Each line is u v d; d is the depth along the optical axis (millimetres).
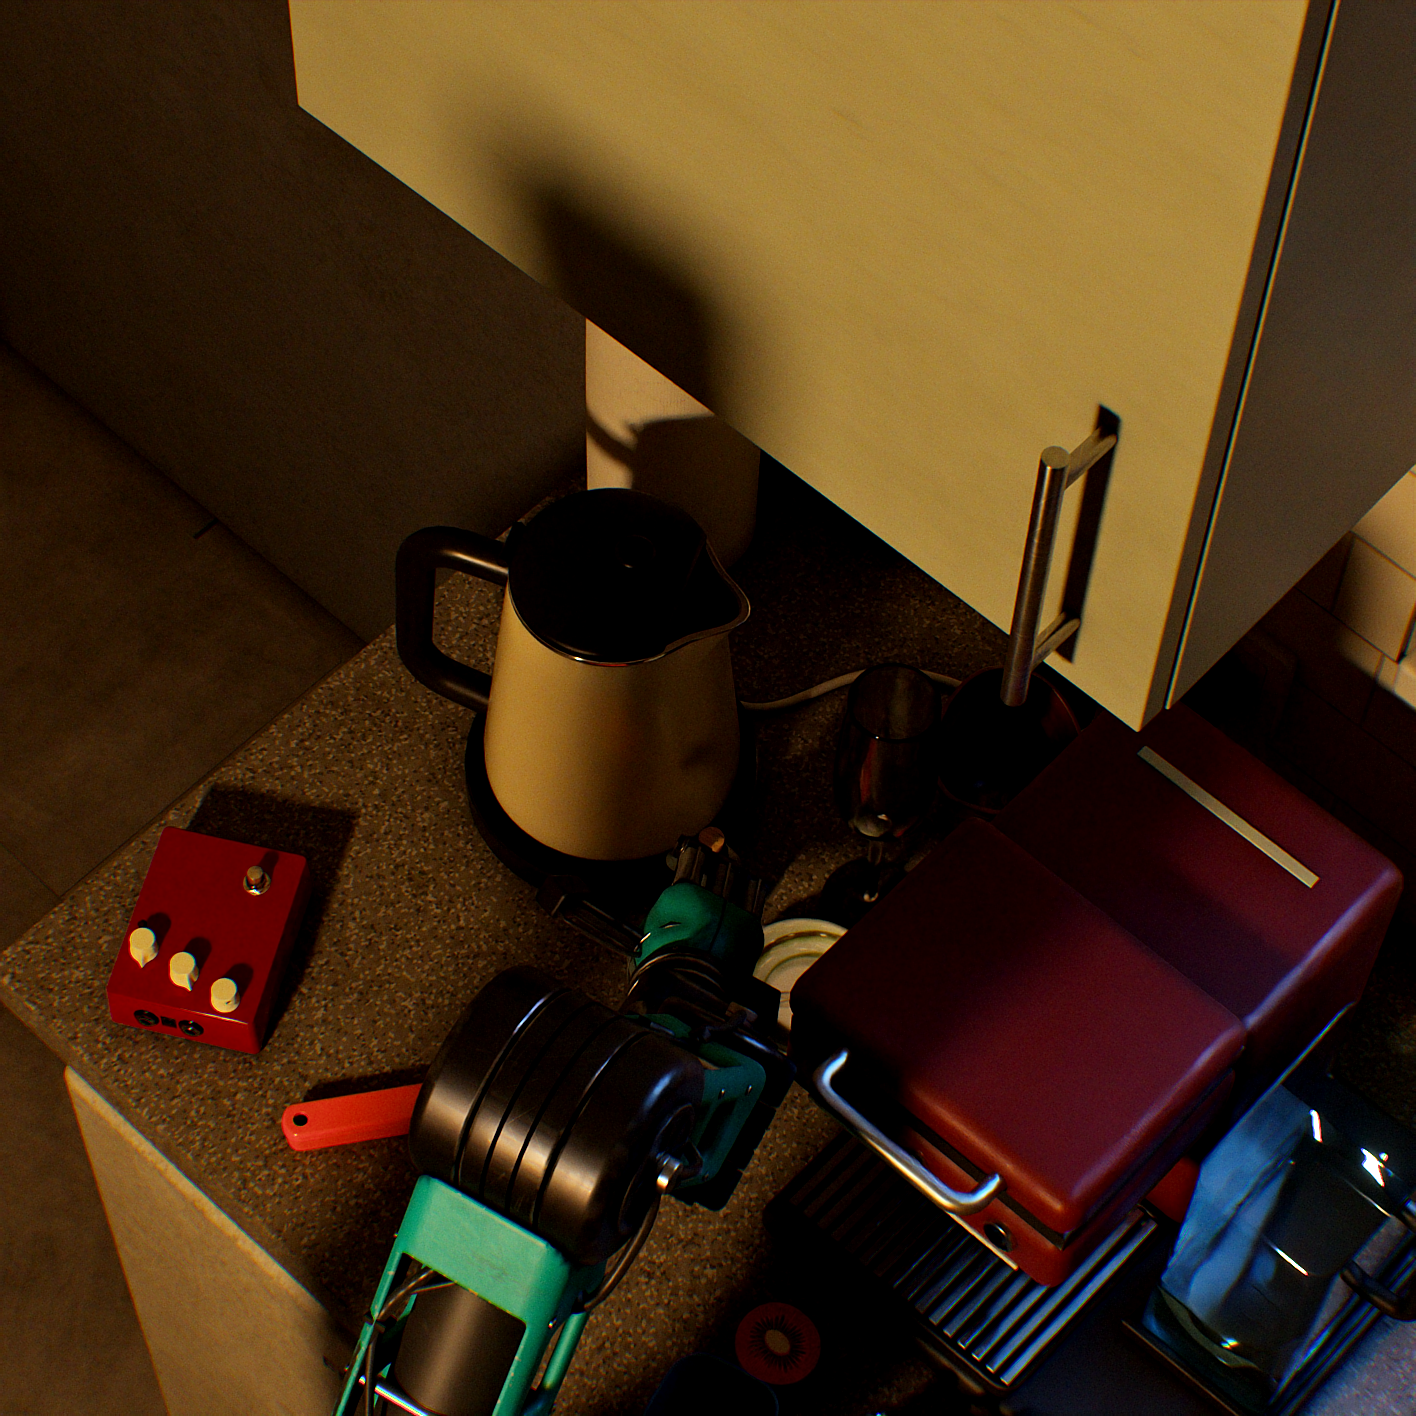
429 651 1998
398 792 2046
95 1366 2791
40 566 3253
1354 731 1915
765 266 1447
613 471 2062
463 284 2598
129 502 3299
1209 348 1257
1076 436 1359
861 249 1385
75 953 1977
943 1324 1825
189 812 2033
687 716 1905
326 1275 1866
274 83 2613
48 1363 2791
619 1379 1837
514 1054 1356
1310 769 1973
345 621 3206
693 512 2075
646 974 1728
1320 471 1439
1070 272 1291
